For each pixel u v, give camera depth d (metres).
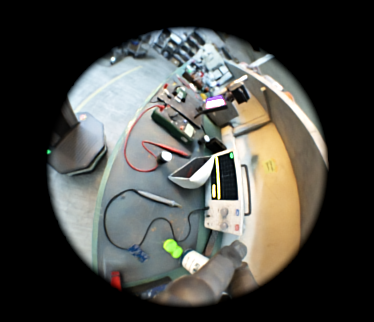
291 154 0.241
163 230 0.197
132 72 0.913
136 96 0.948
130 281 0.091
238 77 0.578
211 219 0.280
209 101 0.306
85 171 0.440
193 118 0.382
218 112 0.507
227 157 0.289
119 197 0.151
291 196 0.233
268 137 0.387
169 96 0.288
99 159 0.533
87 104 0.496
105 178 0.140
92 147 0.413
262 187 0.359
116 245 0.113
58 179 0.298
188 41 1.345
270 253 0.199
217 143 0.379
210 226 0.274
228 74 0.885
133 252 0.127
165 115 0.244
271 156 0.357
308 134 0.100
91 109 0.536
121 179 0.163
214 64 1.258
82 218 0.382
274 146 0.351
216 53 1.002
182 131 0.280
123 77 0.802
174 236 0.209
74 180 0.405
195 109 0.421
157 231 0.186
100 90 0.585
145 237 0.159
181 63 2.162
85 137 0.377
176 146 0.294
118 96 0.761
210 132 0.509
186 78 0.494
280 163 0.311
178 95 0.316
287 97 0.137
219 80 1.029
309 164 0.122
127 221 0.148
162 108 0.224
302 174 0.169
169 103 0.293
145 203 0.188
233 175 0.258
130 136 0.193
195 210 0.269
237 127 0.588
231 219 0.226
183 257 0.188
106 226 0.115
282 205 0.253
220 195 0.278
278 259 0.159
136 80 0.963
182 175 0.221
